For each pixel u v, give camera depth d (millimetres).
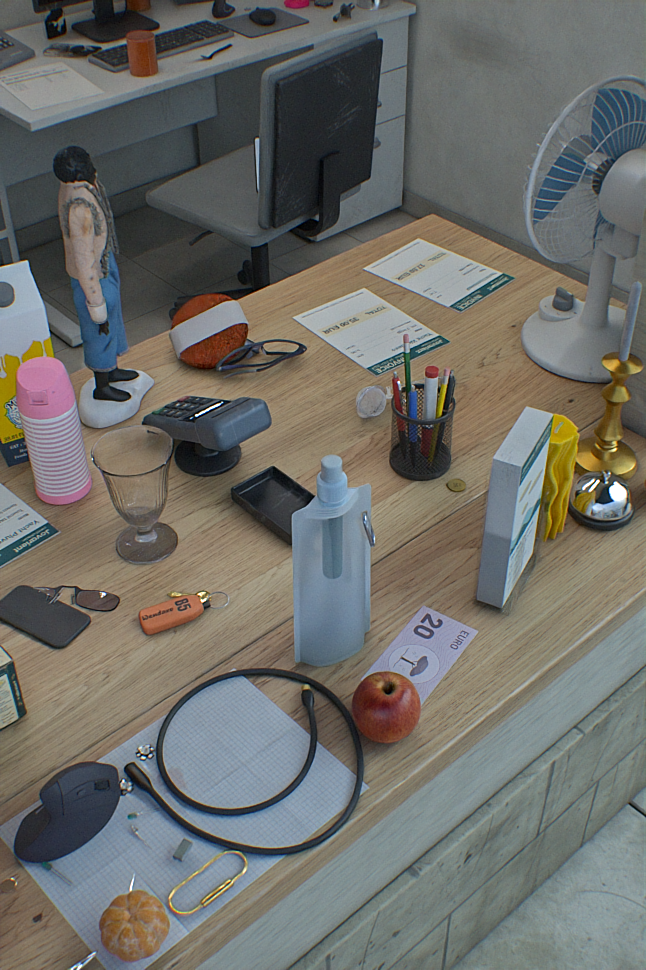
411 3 3551
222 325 1629
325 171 2902
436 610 1271
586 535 1364
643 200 1436
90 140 3590
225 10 3435
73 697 1180
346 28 3373
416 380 1622
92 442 1518
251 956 1350
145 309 3510
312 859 1039
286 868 1023
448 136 3689
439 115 3677
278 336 1717
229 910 992
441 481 1446
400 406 1411
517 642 1232
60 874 1018
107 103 2945
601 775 1892
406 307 1778
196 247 3820
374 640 1237
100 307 1416
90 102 2920
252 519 1394
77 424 1371
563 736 1720
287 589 1299
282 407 1575
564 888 1977
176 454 1485
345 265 1885
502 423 1540
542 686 1219
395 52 3588
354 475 1457
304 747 1127
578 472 1453
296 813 1068
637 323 1440
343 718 1155
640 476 1449
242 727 1147
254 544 1359
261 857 1032
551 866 1960
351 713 1160
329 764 1111
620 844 2043
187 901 998
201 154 4071
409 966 1704
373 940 1542
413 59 3653
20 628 1250
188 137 4062
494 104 3477
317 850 1039
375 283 1837
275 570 1324
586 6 3066
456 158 3706
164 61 3151
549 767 1686
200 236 3084
